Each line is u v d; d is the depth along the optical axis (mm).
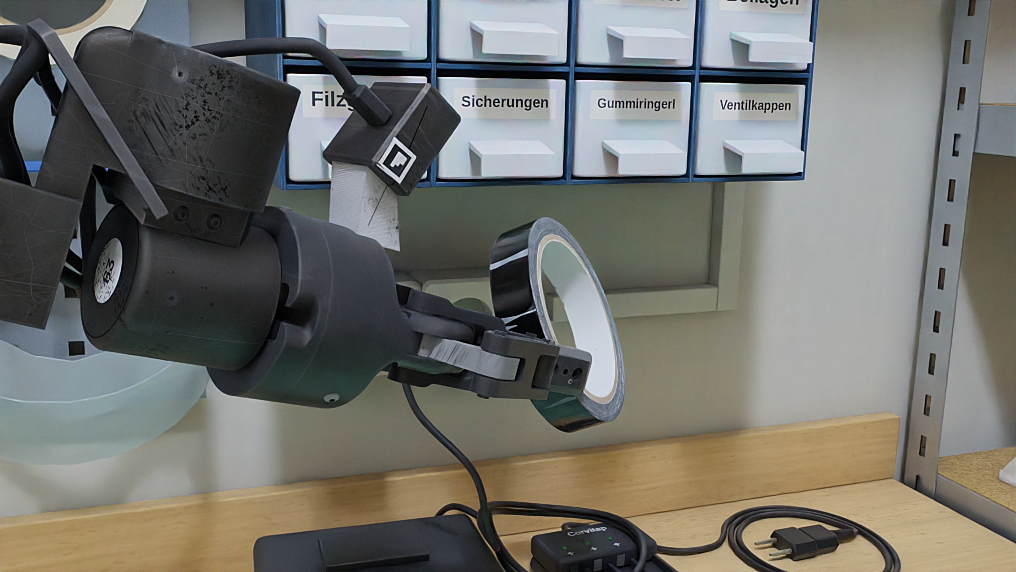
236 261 355
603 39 583
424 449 763
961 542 788
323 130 536
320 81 531
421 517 753
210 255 348
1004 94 893
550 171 562
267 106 341
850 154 847
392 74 634
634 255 793
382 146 390
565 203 763
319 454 734
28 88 602
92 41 322
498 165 550
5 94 319
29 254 321
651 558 714
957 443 959
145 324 337
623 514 817
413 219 723
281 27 520
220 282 349
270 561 625
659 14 592
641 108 600
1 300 320
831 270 864
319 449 733
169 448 694
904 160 868
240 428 709
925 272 902
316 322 365
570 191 762
